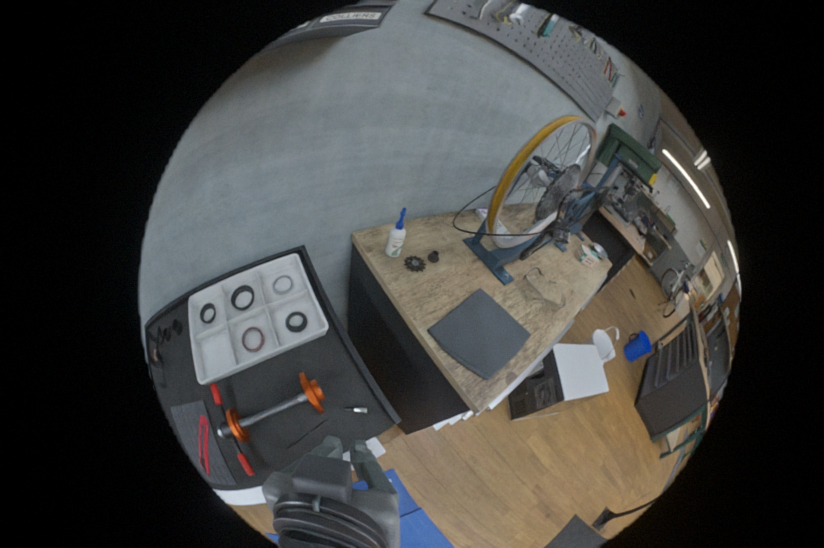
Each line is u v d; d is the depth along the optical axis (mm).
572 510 873
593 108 713
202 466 120
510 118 600
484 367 489
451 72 376
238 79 112
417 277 591
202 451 156
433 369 524
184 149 123
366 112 373
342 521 68
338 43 194
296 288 456
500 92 489
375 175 528
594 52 327
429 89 397
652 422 1368
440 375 509
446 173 669
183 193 196
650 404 1403
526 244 768
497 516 835
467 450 1069
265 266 430
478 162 706
